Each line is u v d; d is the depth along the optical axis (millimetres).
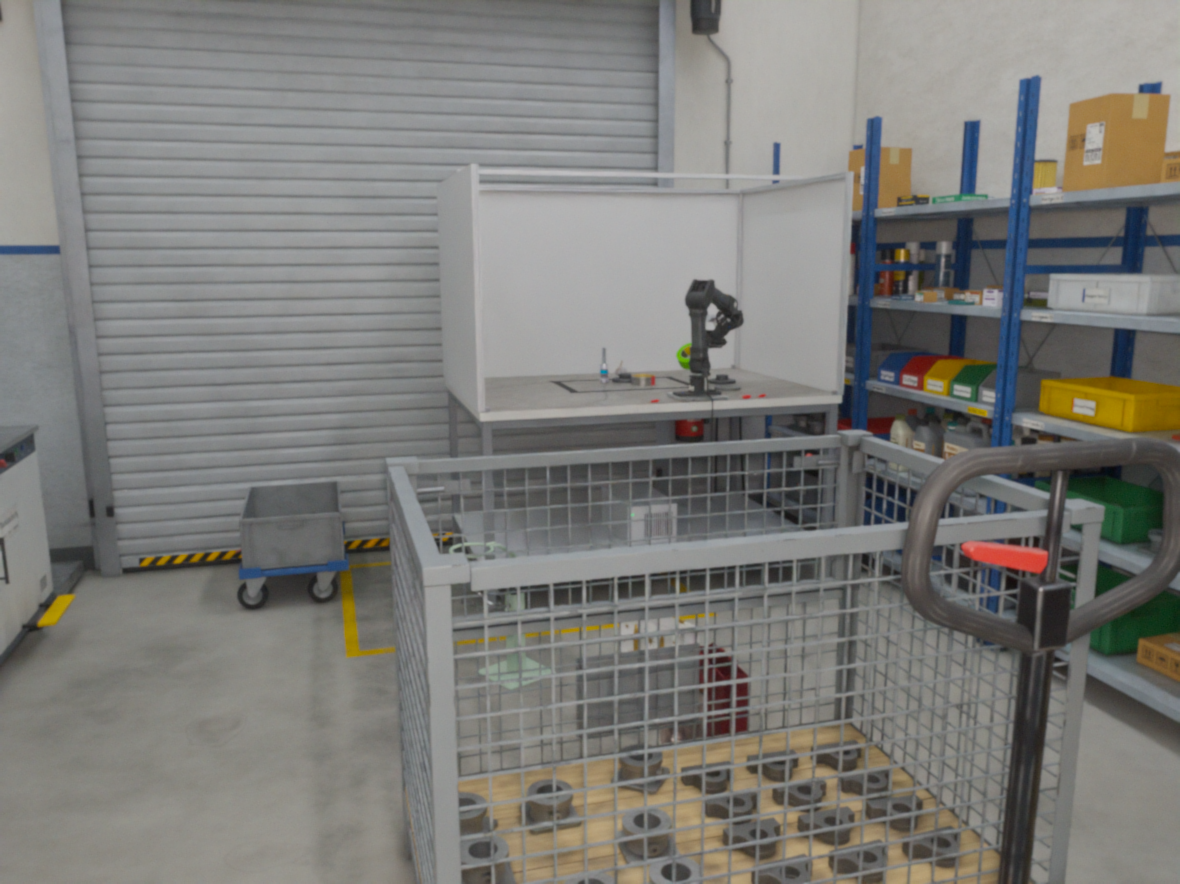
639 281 4647
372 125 4411
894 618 3822
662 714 2538
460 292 3769
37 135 4087
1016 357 3326
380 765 2734
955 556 1697
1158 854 2309
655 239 4630
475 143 4551
